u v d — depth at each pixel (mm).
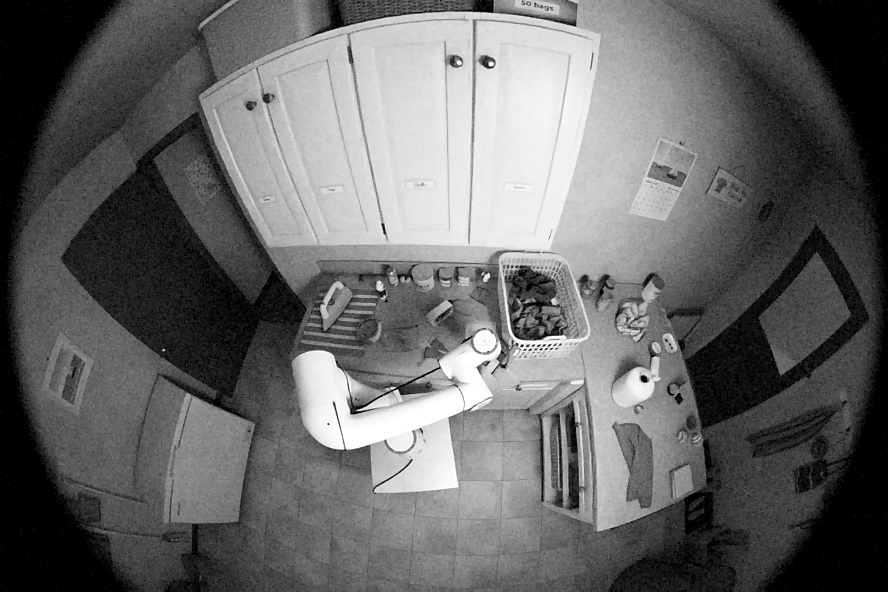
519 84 444
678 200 874
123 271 690
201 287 1489
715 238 976
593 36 311
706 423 1321
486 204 732
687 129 591
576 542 1036
